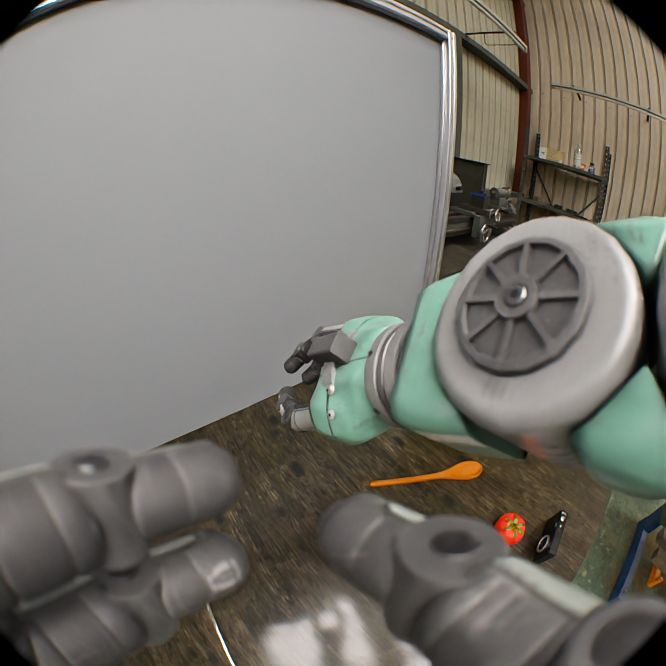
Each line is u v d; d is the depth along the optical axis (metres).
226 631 0.256
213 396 0.562
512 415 0.057
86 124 0.211
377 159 0.504
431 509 0.428
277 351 0.606
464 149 1.744
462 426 0.082
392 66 0.396
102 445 0.444
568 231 0.059
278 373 0.639
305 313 0.600
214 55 0.252
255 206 0.427
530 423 0.053
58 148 0.203
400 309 0.790
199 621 0.262
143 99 0.240
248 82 0.305
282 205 0.452
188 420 0.551
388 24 0.330
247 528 0.408
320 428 0.179
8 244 0.211
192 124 0.302
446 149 0.557
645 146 1.010
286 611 0.294
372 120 0.450
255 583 0.329
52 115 0.169
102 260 0.323
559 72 1.326
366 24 0.316
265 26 0.254
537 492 0.416
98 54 0.156
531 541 0.340
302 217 0.485
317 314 0.621
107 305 0.356
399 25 0.339
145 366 0.441
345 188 0.502
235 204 0.406
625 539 0.657
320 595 0.318
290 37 0.284
